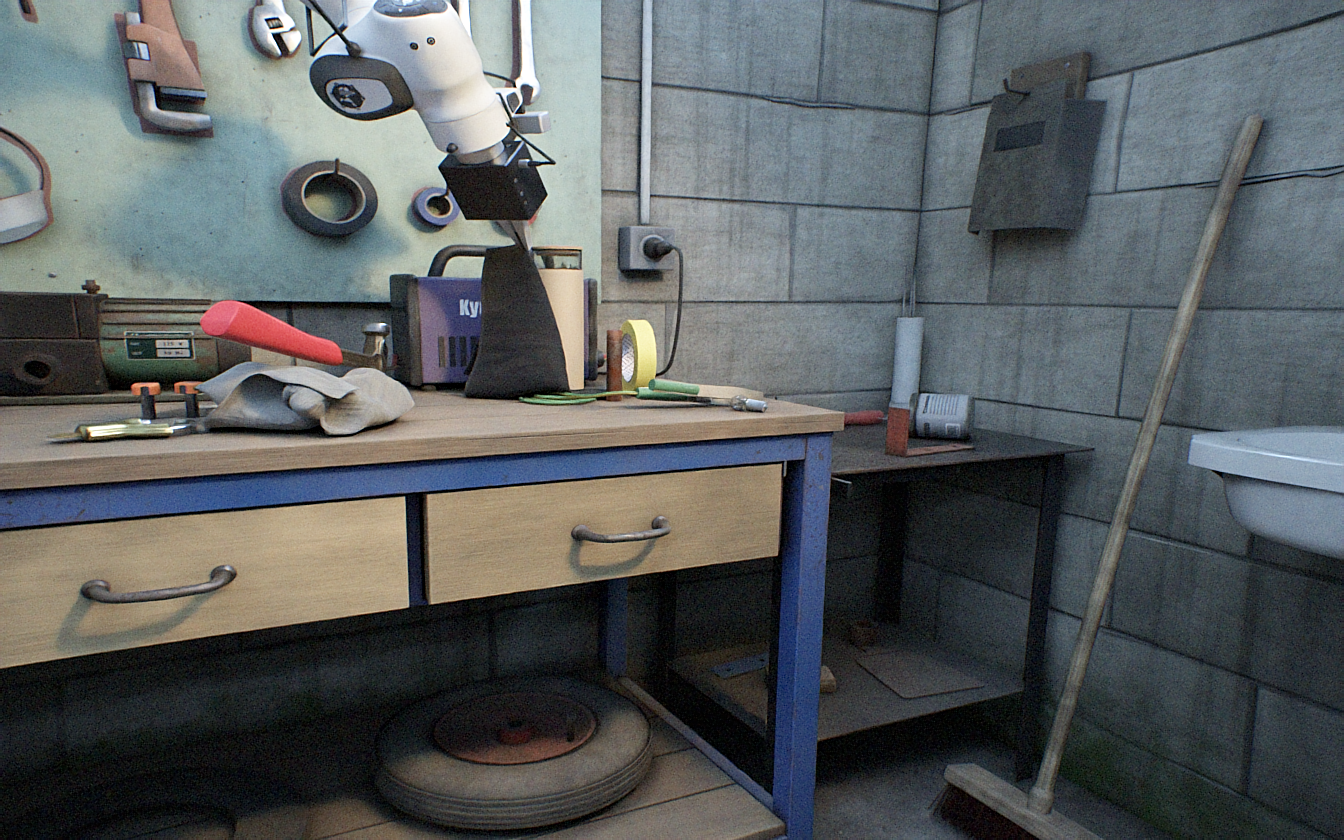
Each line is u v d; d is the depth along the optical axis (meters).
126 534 0.844
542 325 1.238
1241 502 1.111
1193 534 1.488
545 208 1.533
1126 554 1.590
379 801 1.317
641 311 1.688
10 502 0.798
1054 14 1.629
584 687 1.505
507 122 1.105
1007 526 1.804
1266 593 1.403
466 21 1.402
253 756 1.441
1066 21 1.610
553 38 1.485
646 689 1.857
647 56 1.577
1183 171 1.456
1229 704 1.469
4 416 1.037
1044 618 1.675
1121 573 1.602
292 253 1.379
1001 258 1.761
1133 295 1.539
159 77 1.231
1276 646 1.401
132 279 1.298
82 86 1.237
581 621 1.760
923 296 1.941
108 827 1.269
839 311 1.883
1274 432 1.205
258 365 1.003
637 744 1.347
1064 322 1.655
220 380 0.989
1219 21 1.405
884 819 1.599
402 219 1.437
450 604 1.637
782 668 1.247
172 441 0.891
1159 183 1.489
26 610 0.823
